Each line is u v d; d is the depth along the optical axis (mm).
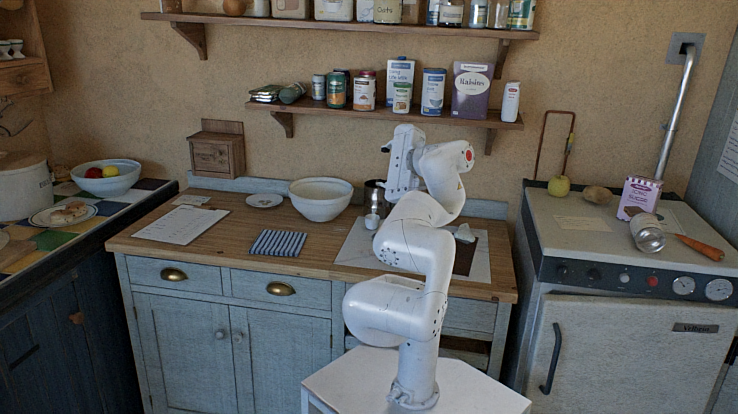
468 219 1937
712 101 1669
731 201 1494
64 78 2067
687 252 1346
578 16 1642
